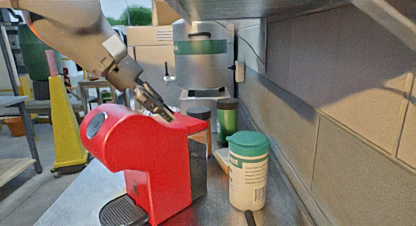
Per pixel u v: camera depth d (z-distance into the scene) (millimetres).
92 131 512
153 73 1645
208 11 620
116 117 498
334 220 444
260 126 1040
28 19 434
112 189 762
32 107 3521
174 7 379
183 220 622
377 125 324
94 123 522
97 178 826
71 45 449
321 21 469
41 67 3430
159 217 605
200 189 705
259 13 711
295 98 623
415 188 269
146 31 1564
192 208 666
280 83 743
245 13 700
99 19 451
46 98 3581
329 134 454
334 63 428
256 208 644
